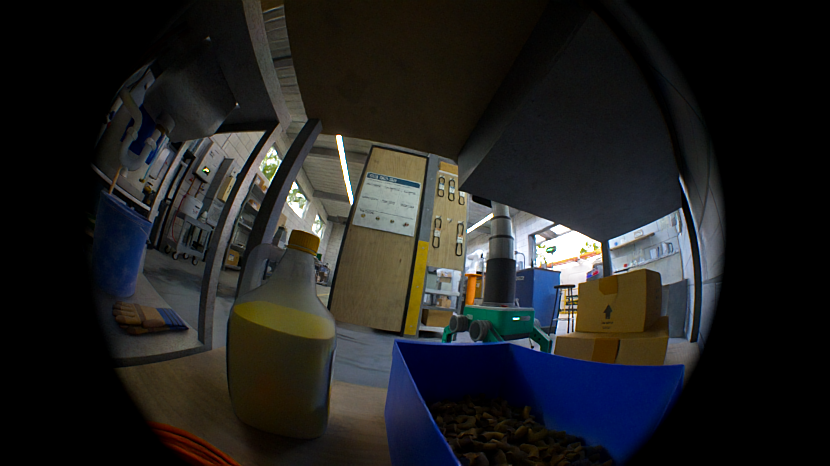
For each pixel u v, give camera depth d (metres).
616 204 0.326
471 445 0.099
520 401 0.190
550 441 0.065
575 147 0.246
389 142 0.556
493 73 0.273
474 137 0.432
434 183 2.062
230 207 0.351
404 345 0.272
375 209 1.860
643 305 0.100
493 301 0.745
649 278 0.108
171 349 0.110
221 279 1.430
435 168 2.133
